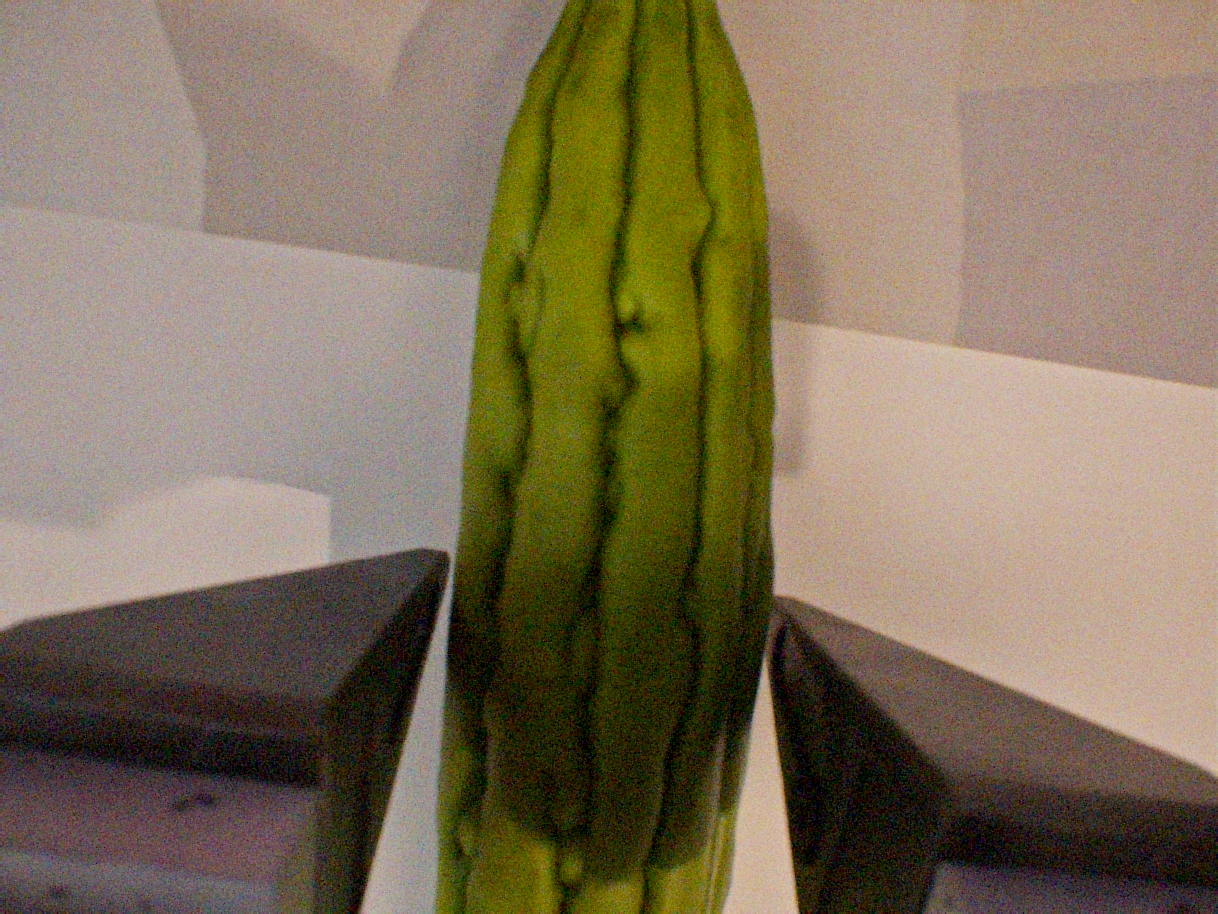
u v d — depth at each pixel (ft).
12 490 0.409
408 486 0.416
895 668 0.296
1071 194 0.408
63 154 0.387
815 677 0.303
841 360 0.417
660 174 0.300
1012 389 0.423
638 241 0.297
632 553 0.292
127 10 0.381
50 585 0.415
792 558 0.428
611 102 0.307
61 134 0.386
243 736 0.187
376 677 0.239
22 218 0.394
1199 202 0.411
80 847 0.166
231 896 0.167
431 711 0.430
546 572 0.295
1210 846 0.197
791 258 0.407
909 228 0.407
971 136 0.403
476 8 0.387
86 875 0.165
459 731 0.325
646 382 0.295
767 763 0.441
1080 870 0.199
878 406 0.421
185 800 0.182
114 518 0.412
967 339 0.415
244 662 0.214
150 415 0.407
